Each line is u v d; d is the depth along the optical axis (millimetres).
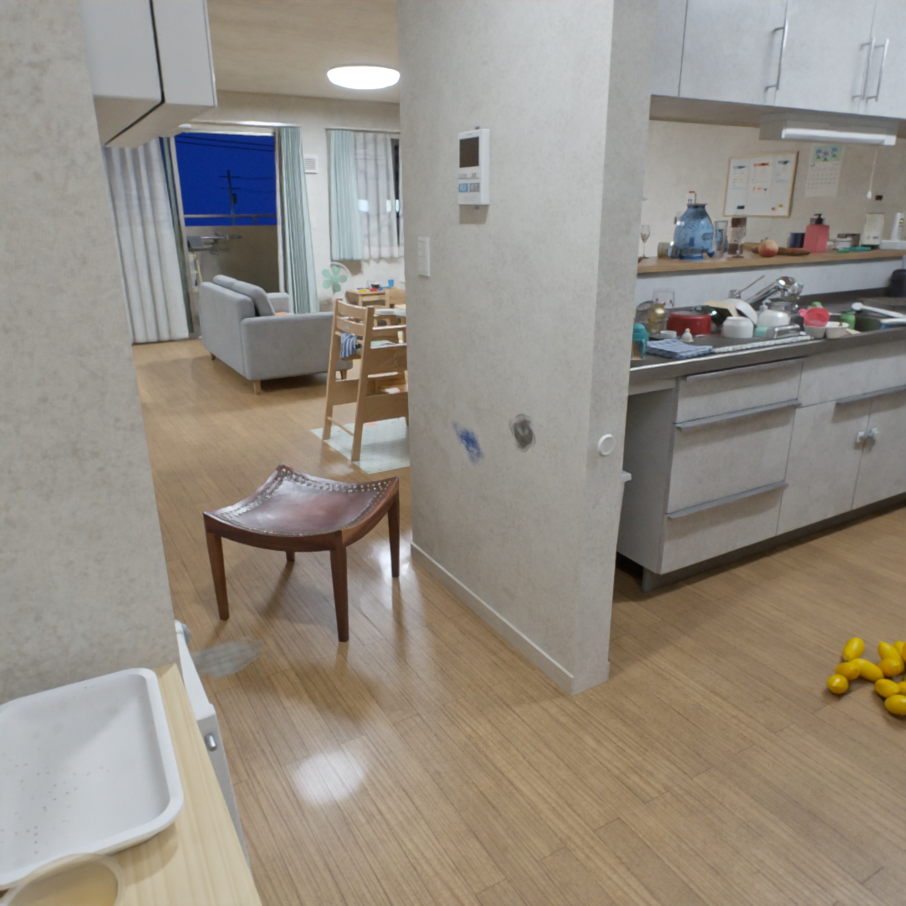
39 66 515
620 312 1691
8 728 585
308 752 1793
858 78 2612
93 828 502
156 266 7049
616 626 2328
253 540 2213
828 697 1986
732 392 2358
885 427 2904
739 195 5743
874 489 2999
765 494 2575
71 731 596
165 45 609
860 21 2534
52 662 637
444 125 2075
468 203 1988
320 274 7974
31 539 600
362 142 7862
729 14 2232
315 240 7839
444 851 1515
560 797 1653
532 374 1908
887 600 2474
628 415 2442
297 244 7570
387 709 1946
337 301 4008
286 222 7470
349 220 7813
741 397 2389
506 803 1637
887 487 3050
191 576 2656
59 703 609
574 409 1779
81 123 537
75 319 571
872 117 2757
